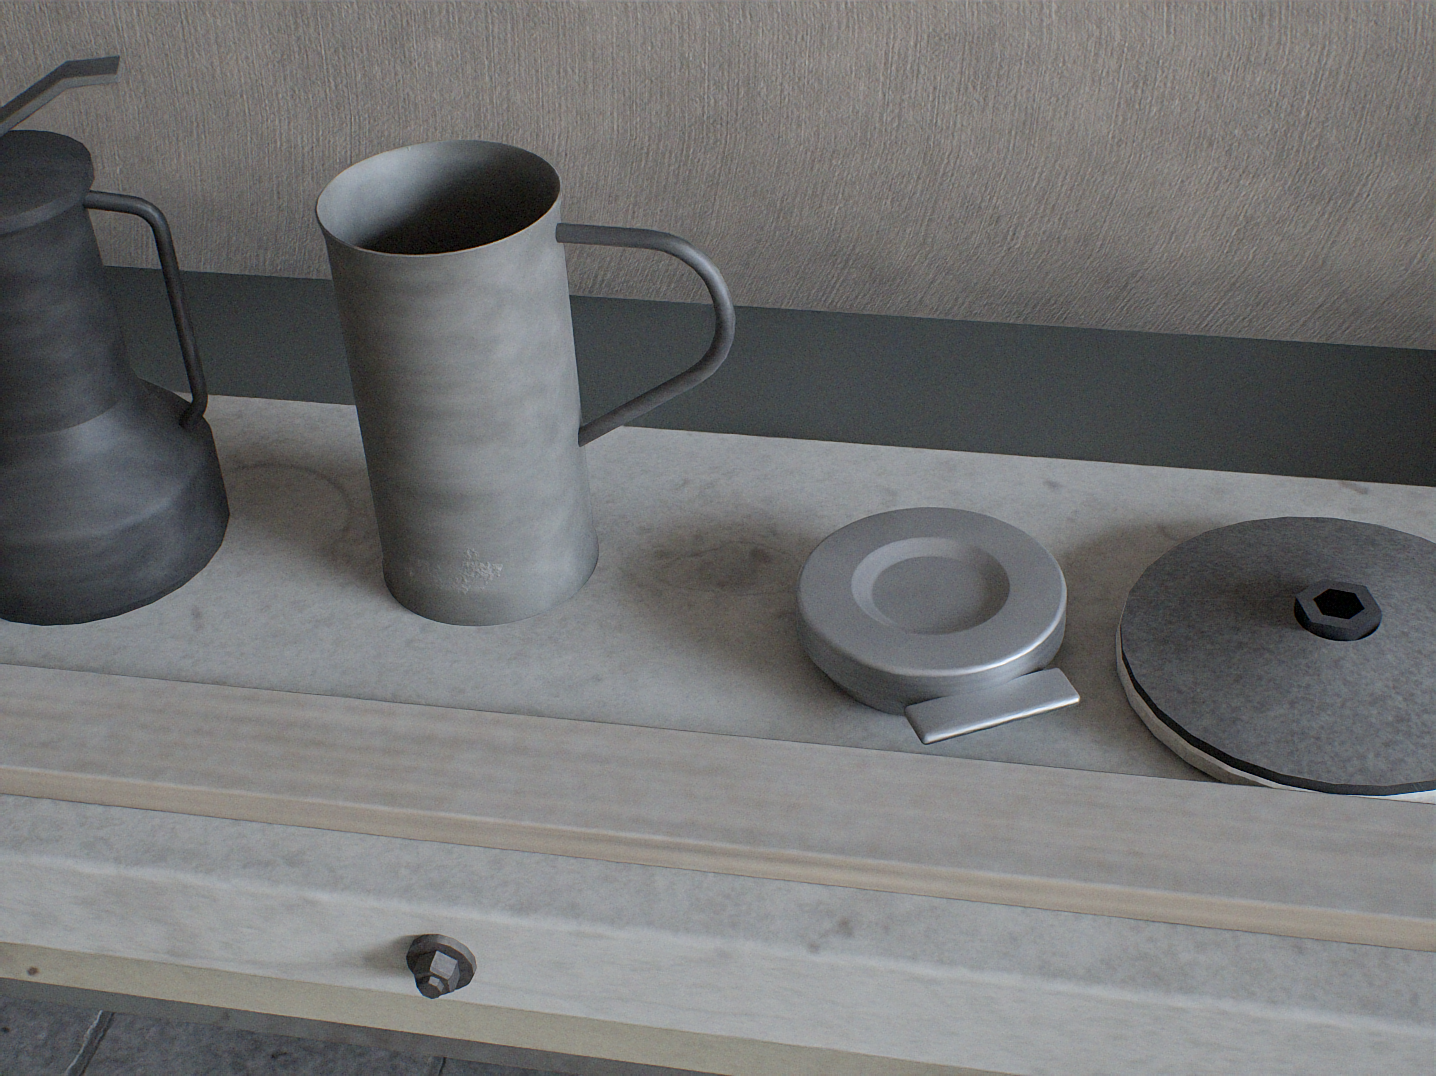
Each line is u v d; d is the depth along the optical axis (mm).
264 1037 1469
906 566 653
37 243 631
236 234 952
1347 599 632
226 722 626
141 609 691
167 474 683
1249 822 572
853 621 629
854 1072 662
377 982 602
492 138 872
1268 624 624
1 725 629
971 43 798
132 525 673
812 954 559
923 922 565
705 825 581
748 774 597
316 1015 700
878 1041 573
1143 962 550
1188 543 670
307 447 762
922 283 897
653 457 746
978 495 719
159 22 865
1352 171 803
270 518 728
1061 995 548
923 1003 560
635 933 568
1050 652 627
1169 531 697
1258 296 867
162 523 681
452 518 651
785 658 655
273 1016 973
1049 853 567
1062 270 873
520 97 854
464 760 607
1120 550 691
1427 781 580
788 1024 577
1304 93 785
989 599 638
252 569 705
